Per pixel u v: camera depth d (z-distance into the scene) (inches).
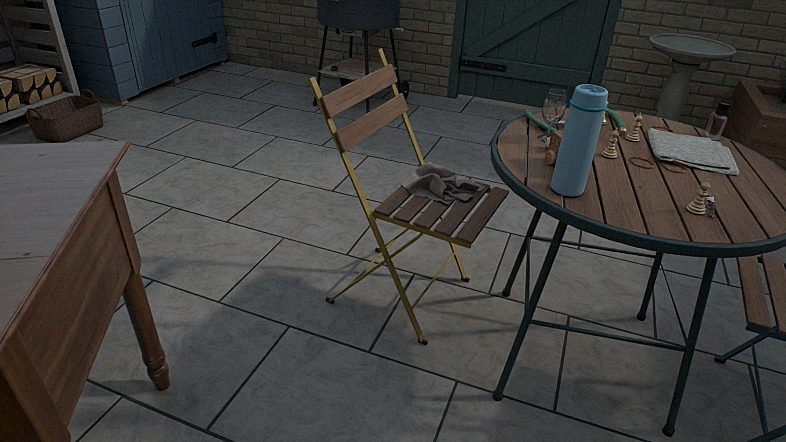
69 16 127.40
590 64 134.01
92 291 41.19
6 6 123.97
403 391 62.31
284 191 101.94
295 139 122.90
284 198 99.66
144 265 80.69
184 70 154.37
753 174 51.14
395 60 141.03
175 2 144.76
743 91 116.03
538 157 52.34
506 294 77.47
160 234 87.92
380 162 114.33
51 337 34.30
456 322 72.72
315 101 141.11
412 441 56.66
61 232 34.41
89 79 135.96
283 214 94.80
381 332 70.62
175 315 71.61
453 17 139.88
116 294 46.18
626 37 126.84
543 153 53.21
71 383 36.69
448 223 61.08
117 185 47.27
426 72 150.51
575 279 81.92
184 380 62.32
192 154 114.19
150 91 147.36
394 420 58.84
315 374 63.97
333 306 74.53
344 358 66.35
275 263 82.41
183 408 58.97
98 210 43.27
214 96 145.68
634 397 62.78
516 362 66.87
